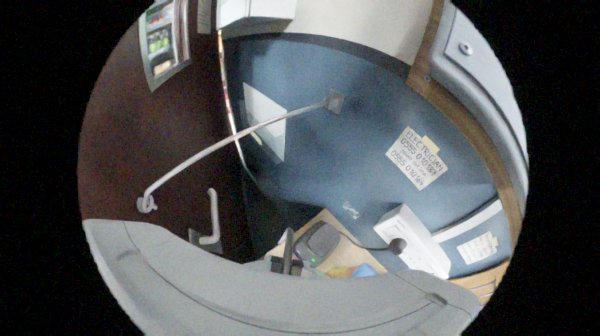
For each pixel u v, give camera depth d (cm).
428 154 15.1
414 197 20.2
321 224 40.4
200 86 34.2
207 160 41.5
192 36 17.9
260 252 105.8
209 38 31.6
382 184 25.4
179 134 23.0
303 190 56.8
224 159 67.2
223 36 42.5
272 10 13.4
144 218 9.3
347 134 26.7
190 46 19.4
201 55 29.2
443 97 8.8
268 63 32.2
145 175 11.2
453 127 10.1
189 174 26.9
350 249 40.9
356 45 14.5
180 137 23.5
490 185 6.3
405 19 6.2
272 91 38.5
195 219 25.1
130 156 8.0
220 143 14.4
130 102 6.3
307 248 34.8
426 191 17.6
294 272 8.9
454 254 13.4
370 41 12.5
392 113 17.3
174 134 20.7
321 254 31.6
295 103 33.8
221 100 68.7
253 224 119.7
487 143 5.3
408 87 13.0
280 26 20.8
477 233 8.5
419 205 19.7
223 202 51.4
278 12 14.4
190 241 19.3
